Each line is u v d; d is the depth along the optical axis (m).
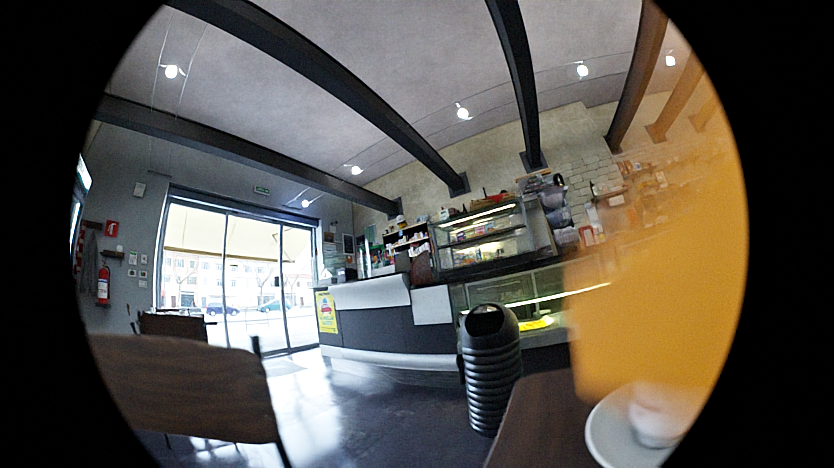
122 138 0.960
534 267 1.240
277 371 2.070
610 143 2.399
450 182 3.326
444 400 1.315
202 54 1.091
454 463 0.634
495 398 0.812
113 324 0.734
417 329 1.656
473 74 2.332
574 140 2.687
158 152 1.544
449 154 3.921
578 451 0.067
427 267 1.928
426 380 1.636
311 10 1.207
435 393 1.457
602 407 0.084
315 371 2.173
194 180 2.095
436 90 2.603
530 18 1.393
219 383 0.206
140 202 1.326
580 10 1.072
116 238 0.979
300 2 1.081
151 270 1.392
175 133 1.113
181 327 0.683
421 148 2.388
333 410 1.253
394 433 0.957
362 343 1.939
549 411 0.126
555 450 0.078
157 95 1.124
